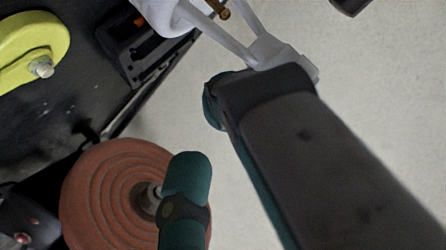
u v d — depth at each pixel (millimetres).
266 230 513
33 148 310
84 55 242
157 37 254
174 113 500
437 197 402
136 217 262
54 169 315
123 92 384
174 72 476
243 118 57
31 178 295
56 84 245
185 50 445
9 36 152
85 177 253
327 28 381
